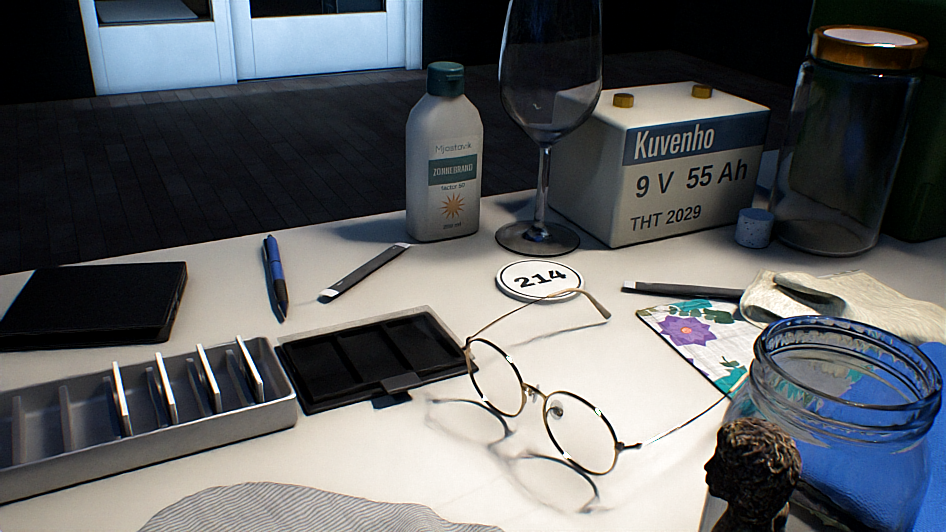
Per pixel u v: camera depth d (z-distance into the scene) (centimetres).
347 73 417.8
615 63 462.2
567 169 73.6
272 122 339.7
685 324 58.8
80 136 315.1
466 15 431.1
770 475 22.5
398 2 416.7
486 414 48.8
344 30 410.0
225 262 65.6
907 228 73.0
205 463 44.1
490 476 43.9
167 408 46.4
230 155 301.3
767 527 24.0
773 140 340.8
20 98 351.3
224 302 59.8
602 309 58.0
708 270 67.2
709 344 56.4
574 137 71.6
